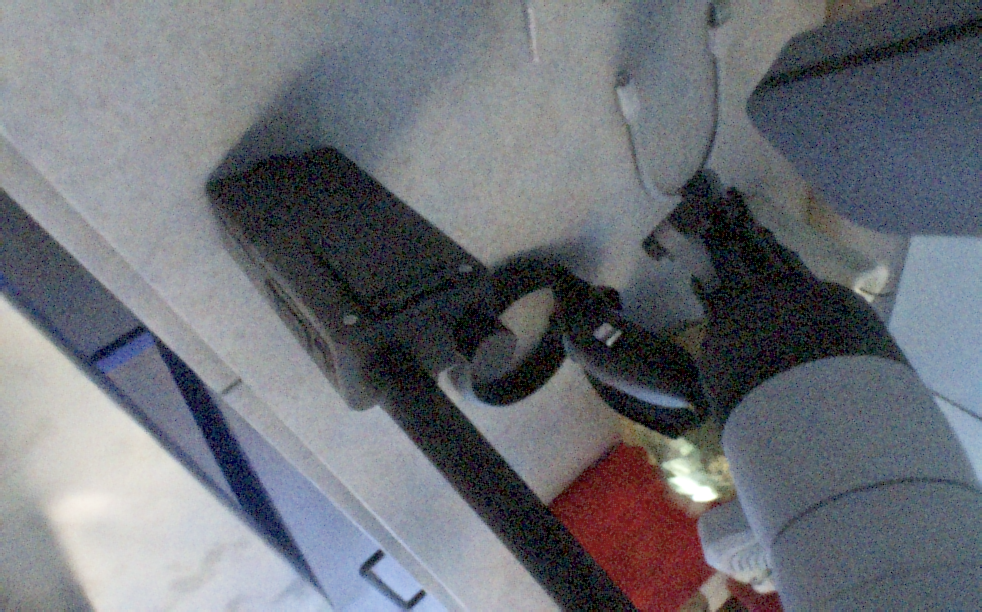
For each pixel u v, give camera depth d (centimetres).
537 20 33.6
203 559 60.6
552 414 53.3
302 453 43.4
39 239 108.8
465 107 33.7
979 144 5.1
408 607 68.2
